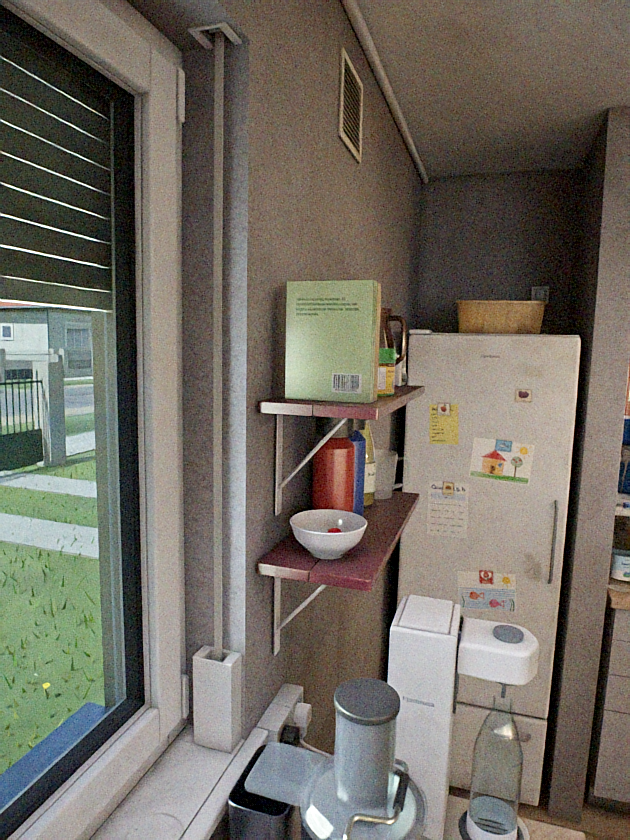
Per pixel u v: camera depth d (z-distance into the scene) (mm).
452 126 1957
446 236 2561
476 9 1267
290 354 938
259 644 991
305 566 929
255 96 841
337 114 1247
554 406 1890
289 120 978
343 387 915
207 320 884
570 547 2044
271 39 883
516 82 1615
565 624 2028
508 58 1481
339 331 907
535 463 1931
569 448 1890
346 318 900
